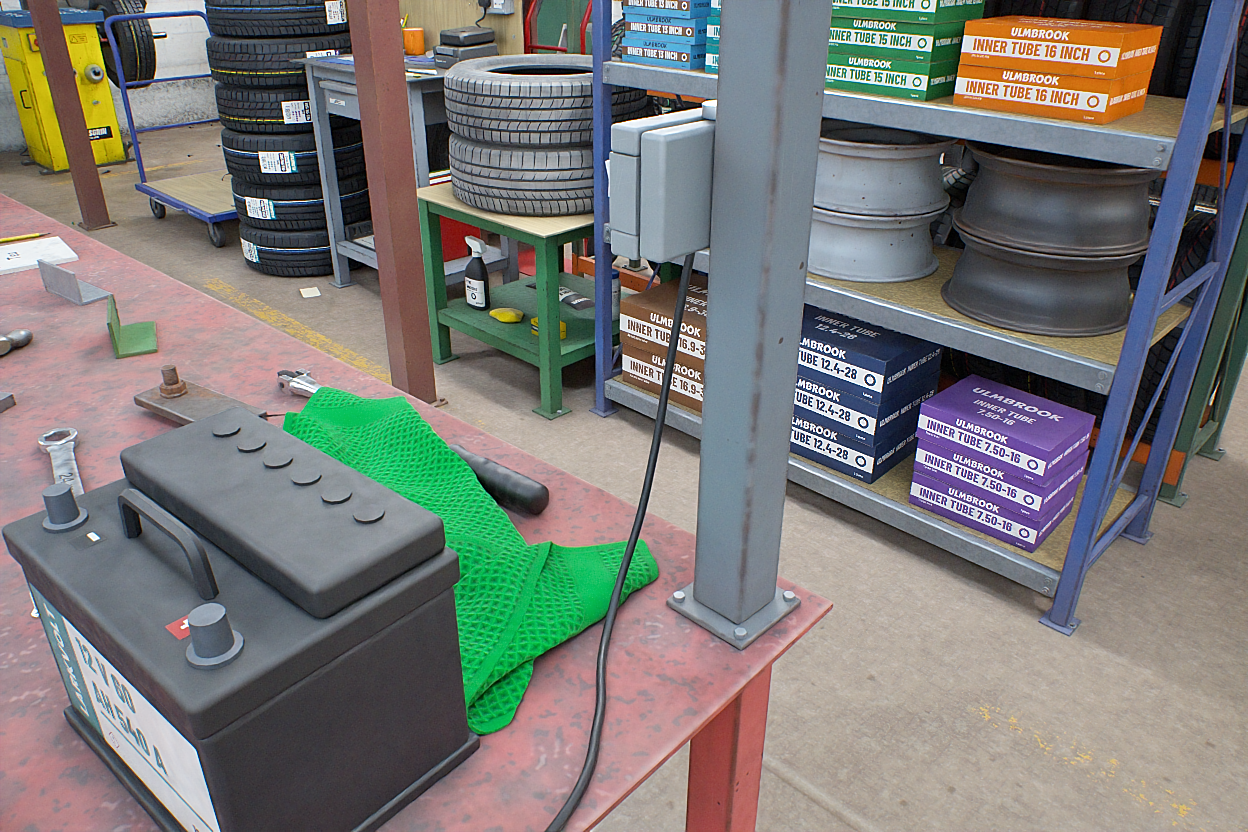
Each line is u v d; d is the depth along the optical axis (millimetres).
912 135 2298
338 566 506
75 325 1308
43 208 5142
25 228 1731
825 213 2221
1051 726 1817
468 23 3591
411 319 2860
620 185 605
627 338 2826
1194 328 2121
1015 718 1836
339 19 3819
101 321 1322
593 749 628
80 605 516
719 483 701
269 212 3982
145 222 4895
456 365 3306
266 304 3833
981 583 2217
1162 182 3958
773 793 1676
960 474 2182
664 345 2729
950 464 2193
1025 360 1930
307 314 3735
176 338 1268
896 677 1938
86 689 593
